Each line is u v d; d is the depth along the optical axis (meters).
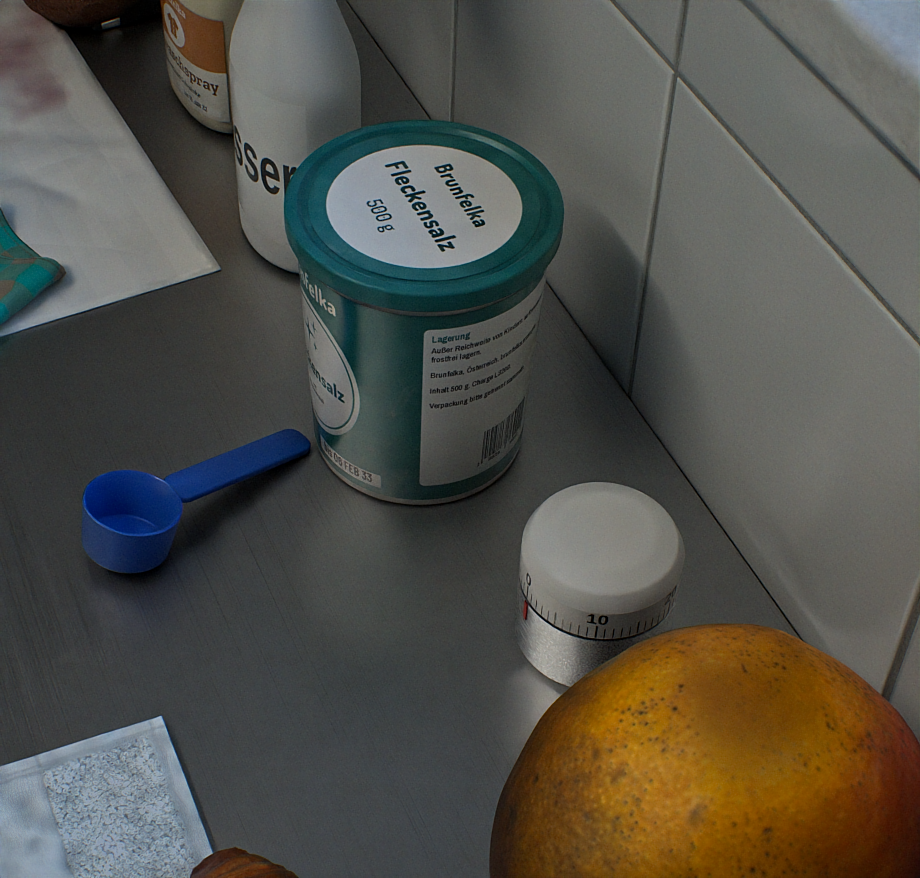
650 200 0.725
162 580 0.707
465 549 0.725
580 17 0.739
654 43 0.685
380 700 0.671
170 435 0.764
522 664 0.685
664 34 0.675
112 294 0.825
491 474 0.744
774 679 0.538
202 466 0.729
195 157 0.903
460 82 0.888
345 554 0.721
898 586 0.625
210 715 0.663
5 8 0.991
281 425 0.771
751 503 0.714
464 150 0.708
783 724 0.527
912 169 0.549
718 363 0.708
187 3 0.869
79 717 0.660
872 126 0.511
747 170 0.644
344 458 0.735
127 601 0.699
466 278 0.653
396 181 0.692
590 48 0.738
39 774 0.637
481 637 0.694
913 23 0.503
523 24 0.795
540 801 0.543
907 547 0.612
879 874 0.528
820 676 0.544
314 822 0.632
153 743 0.648
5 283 0.808
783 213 0.629
